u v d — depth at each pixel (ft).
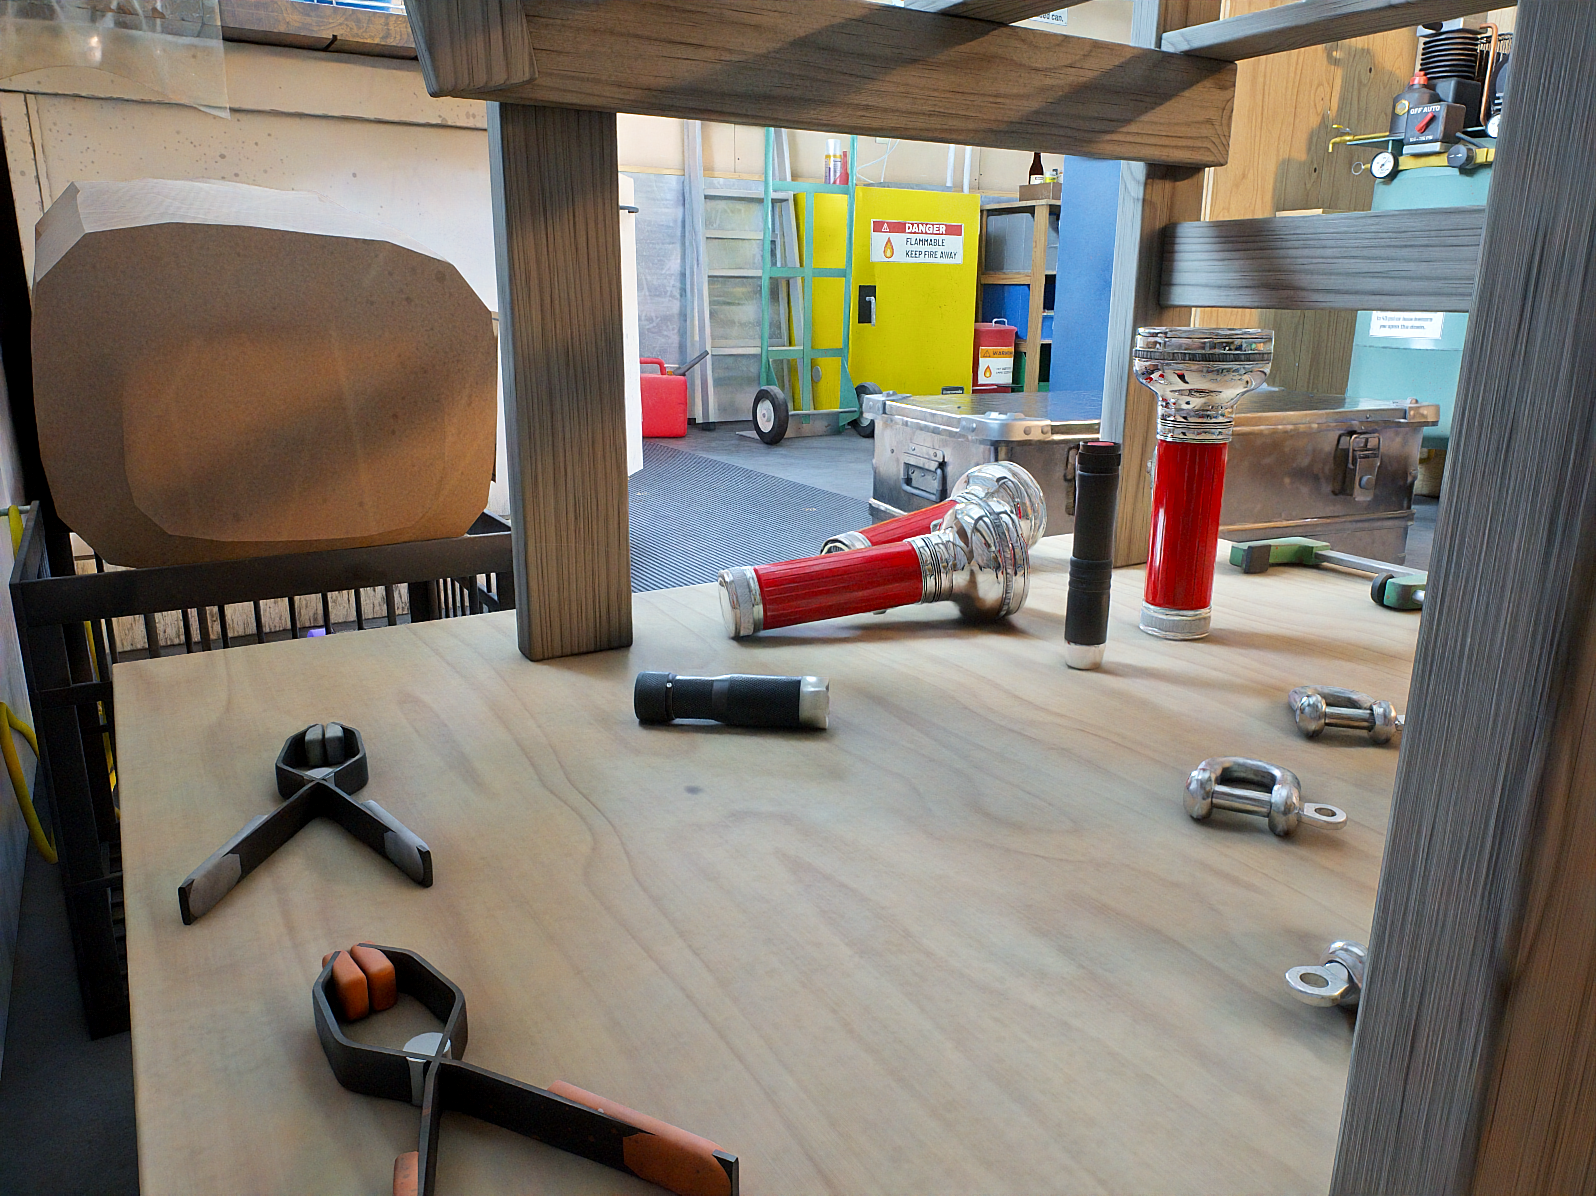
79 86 4.819
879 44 2.137
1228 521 5.391
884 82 2.161
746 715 1.798
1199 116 2.606
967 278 14.613
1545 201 0.557
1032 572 2.868
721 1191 0.854
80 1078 2.453
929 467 5.306
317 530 2.555
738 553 7.404
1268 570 2.910
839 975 1.166
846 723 1.850
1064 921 1.270
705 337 13.796
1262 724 1.860
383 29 5.129
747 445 12.737
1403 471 5.746
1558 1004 0.664
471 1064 0.954
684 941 1.224
